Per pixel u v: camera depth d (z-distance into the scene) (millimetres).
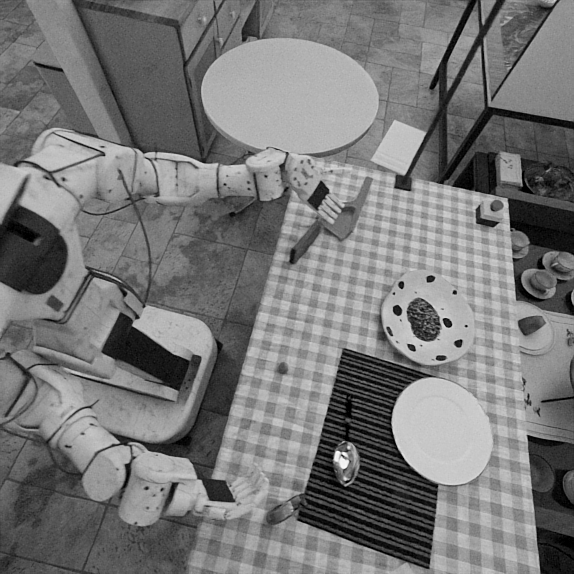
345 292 1061
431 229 1186
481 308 1066
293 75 1674
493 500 841
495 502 839
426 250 1147
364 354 976
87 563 1380
